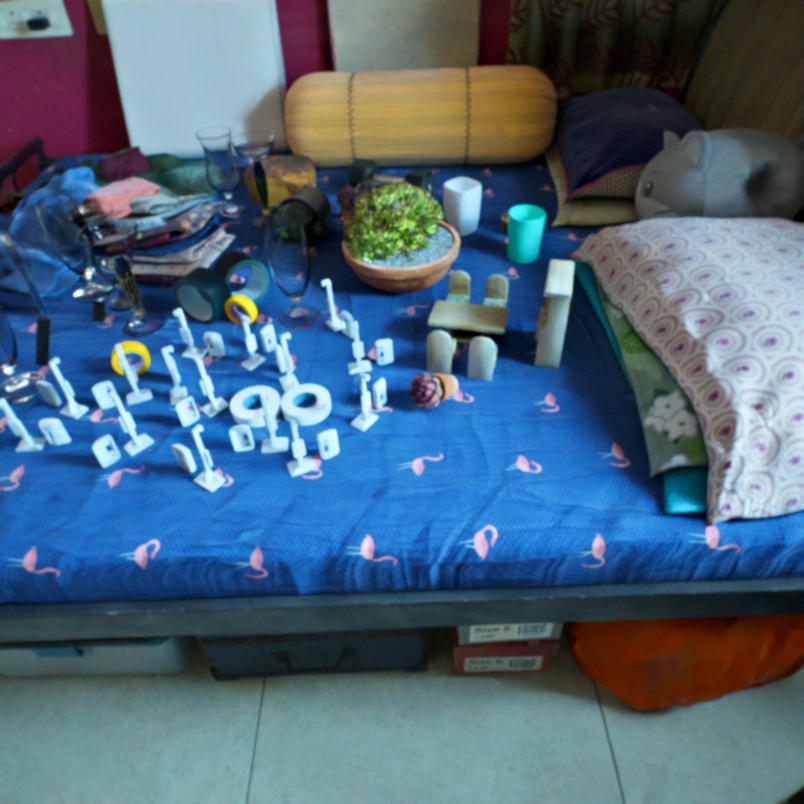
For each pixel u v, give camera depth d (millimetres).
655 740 1024
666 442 833
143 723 1075
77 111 1868
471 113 1555
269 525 811
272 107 1738
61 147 1939
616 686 1040
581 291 1203
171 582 814
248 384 1031
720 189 1142
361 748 1031
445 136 1584
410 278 1147
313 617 842
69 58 1770
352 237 1159
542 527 789
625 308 1016
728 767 990
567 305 941
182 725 1070
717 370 817
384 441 918
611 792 970
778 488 770
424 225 1201
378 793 982
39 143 1856
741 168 1131
